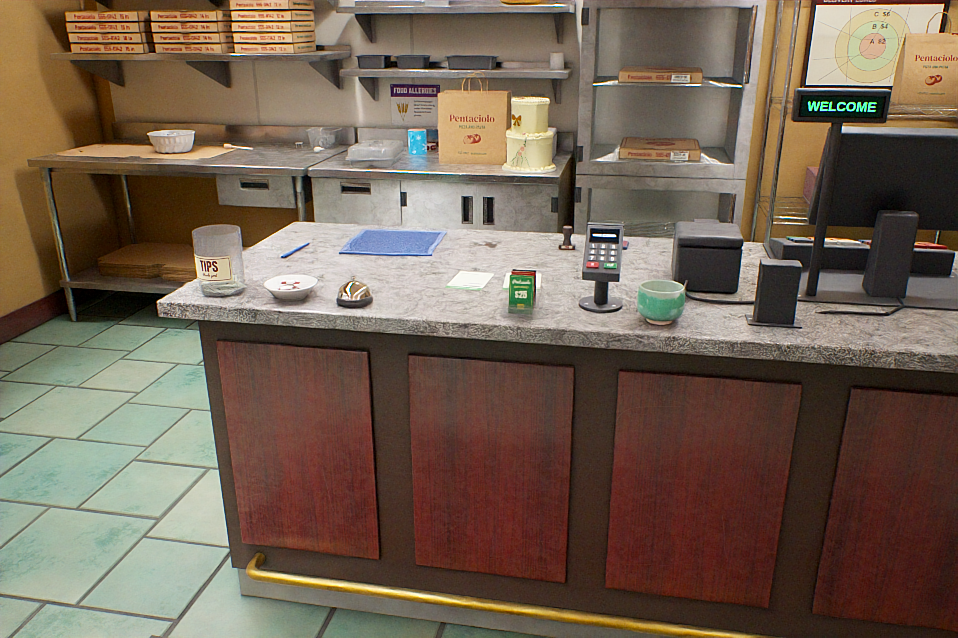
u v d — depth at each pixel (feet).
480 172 12.081
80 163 13.220
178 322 14.500
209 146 14.586
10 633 7.172
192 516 8.842
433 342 6.256
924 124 12.866
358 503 6.897
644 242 7.663
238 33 13.141
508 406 6.283
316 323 5.912
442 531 6.830
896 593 6.202
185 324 14.404
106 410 11.247
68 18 13.452
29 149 13.879
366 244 7.564
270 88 14.751
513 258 7.170
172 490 9.331
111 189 16.119
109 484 9.456
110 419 10.990
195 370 12.516
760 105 13.238
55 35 14.310
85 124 15.237
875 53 12.606
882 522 6.016
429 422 6.474
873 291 6.080
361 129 14.554
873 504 5.978
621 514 6.429
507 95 12.638
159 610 7.435
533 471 6.447
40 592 7.676
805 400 5.837
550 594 6.892
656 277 6.631
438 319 5.726
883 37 12.506
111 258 14.656
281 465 6.913
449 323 5.703
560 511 6.531
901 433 5.744
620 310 5.887
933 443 5.724
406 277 6.656
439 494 6.702
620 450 6.228
